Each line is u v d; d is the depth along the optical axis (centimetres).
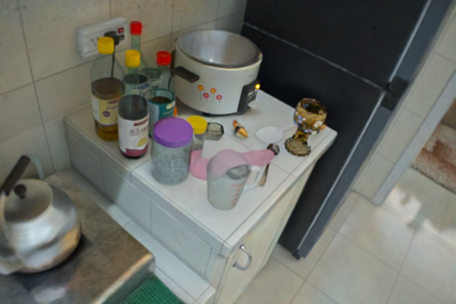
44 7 75.1
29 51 78.1
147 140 88.1
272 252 167.2
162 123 79.1
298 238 164.5
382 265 180.3
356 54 106.1
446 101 158.6
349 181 130.9
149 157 90.7
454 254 193.5
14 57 75.8
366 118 114.4
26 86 82.4
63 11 79.6
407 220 208.0
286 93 129.7
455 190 234.5
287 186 91.5
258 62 100.3
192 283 88.3
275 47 123.0
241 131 101.3
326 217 147.0
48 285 71.6
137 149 86.5
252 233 98.3
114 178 94.0
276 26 118.6
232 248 76.4
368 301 163.3
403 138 183.1
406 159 186.3
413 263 184.3
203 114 108.0
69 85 93.2
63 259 72.0
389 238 195.0
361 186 215.2
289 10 112.7
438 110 163.1
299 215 156.7
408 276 177.4
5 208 64.3
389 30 96.3
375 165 201.9
